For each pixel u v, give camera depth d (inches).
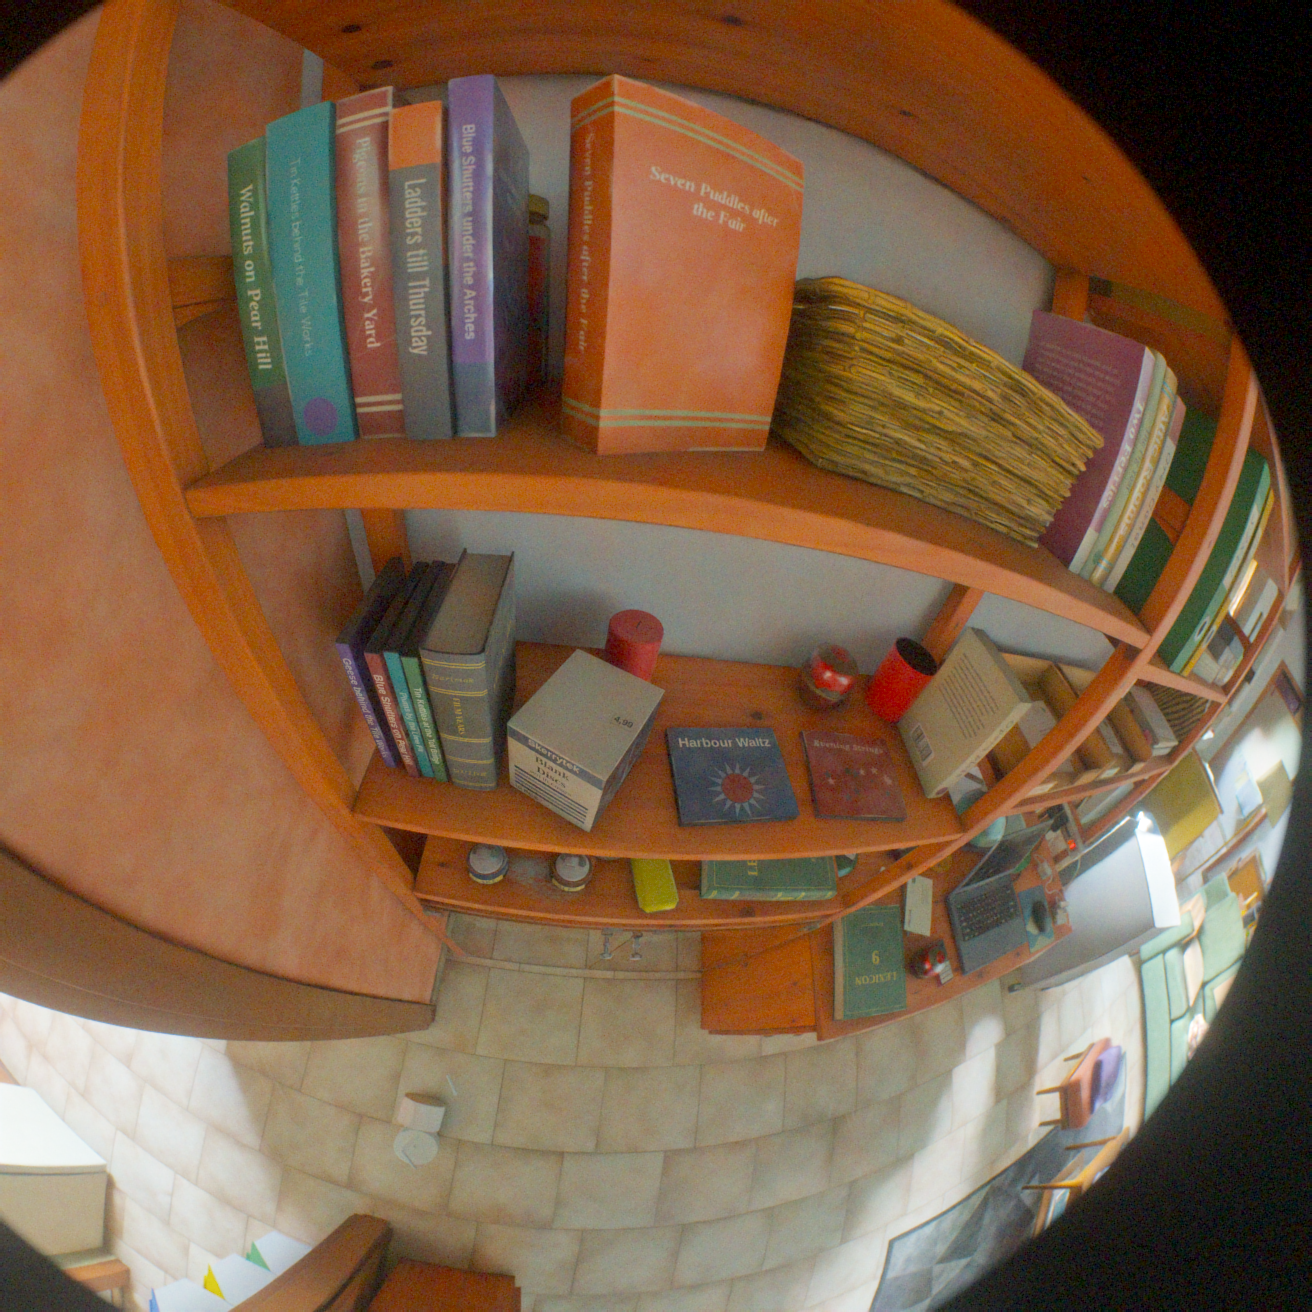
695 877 25.59
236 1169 19.66
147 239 3.49
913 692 17.80
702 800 16.60
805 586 20.02
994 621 18.35
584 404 6.76
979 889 24.76
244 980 12.04
